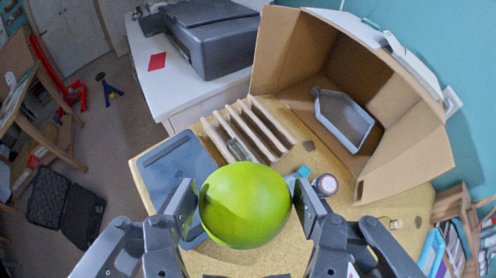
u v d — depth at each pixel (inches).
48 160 23.08
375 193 8.87
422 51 9.30
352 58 15.35
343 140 13.76
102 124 42.49
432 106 5.25
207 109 18.14
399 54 7.13
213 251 8.39
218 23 13.95
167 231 2.16
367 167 12.17
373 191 9.20
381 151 11.96
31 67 13.00
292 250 8.95
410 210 10.85
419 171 5.77
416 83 6.15
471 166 7.02
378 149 13.18
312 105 16.22
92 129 40.66
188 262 7.69
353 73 16.22
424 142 6.11
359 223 2.36
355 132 14.95
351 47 14.73
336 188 9.94
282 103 15.95
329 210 3.02
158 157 10.32
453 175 9.57
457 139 8.60
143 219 30.94
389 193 7.49
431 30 7.34
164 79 15.89
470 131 6.84
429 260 7.04
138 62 17.27
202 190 3.96
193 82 16.06
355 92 17.21
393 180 7.68
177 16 13.66
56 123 29.85
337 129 13.80
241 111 13.61
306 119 15.04
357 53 14.53
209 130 11.40
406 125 10.34
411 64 6.57
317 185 10.14
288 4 19.14
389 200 11.43
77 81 47.25
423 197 11.72
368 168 11.75
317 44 13.99
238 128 12.87
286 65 13.53
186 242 7.75
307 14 9.74
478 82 4.70
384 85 13.70
